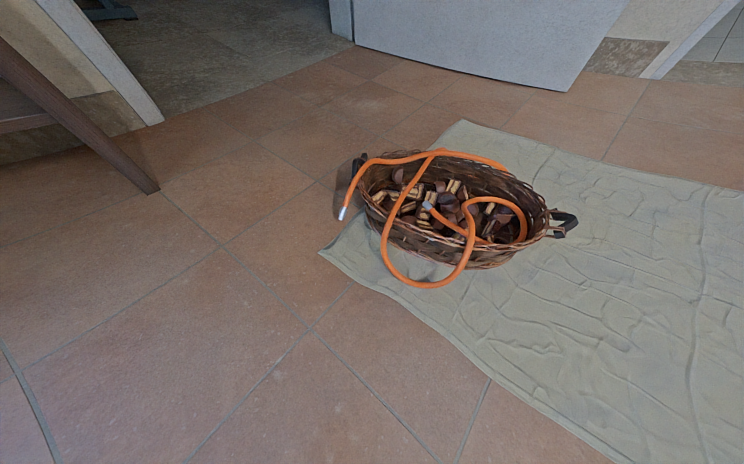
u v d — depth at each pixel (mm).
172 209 656
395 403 415
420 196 648
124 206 659
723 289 548
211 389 427
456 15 1038
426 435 394
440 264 562
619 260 582
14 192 676
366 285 532
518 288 536
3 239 598
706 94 978
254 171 750
